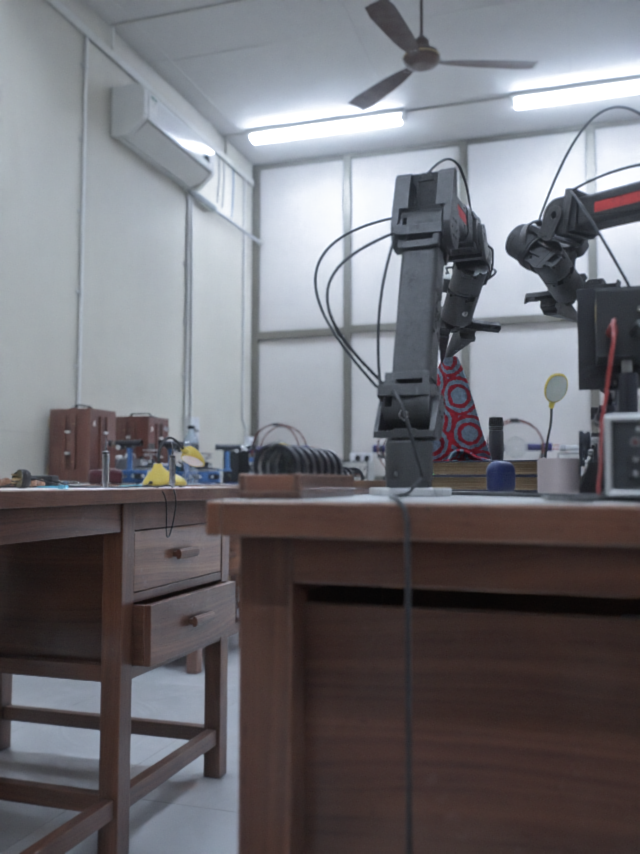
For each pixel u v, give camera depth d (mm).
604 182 6120
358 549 773
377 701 796
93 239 4664
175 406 5577
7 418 3936
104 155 4789
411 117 6063
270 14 4730
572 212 1301
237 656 4185
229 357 6456
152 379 5282
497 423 1712
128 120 4813
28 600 2083
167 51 5141
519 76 5446
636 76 5423
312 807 809
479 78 5474
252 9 4681
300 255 6830
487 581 735
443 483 1399
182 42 5035
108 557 1975
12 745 2770
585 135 6181
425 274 1092
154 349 5314
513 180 6328
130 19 4785
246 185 6853
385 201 6633
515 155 6336
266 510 774
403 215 1134
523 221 6285
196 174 5567
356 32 4917
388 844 784
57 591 2059
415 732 783
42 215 4222
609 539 680
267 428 6820
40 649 2063
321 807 806
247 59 5236
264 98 5769
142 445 4150
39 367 4176
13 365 3984
